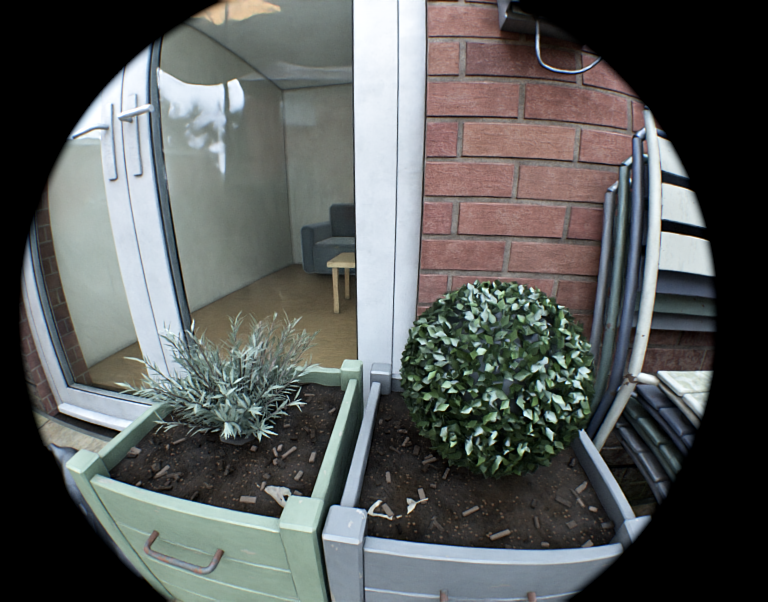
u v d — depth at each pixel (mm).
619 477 762
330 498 418
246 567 377
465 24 477
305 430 543
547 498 395
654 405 407
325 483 402
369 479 442
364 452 456
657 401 409
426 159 577
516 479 435
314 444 520
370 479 442
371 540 324
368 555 316
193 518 349
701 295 427
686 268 392
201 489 418
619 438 488
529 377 299
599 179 533
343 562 320
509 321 345
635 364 429
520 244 601
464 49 497
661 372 406
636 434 465
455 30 485
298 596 381
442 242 625
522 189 566
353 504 372
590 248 580
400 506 395
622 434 477
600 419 509
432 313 421
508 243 607
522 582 302
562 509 374
